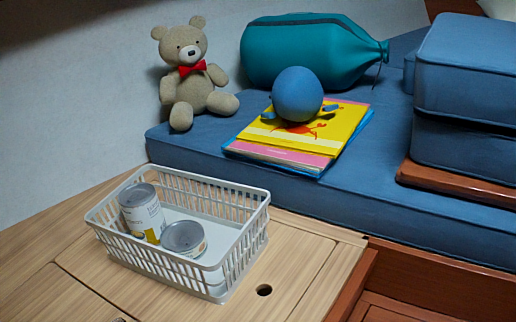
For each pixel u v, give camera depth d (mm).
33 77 906
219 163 893
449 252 674
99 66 998
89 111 998
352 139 853
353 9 1427
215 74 1001
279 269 716
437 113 617
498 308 648
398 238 724
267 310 641
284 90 787
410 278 734
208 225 833
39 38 893
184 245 737
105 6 972
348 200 745
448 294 701
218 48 1178
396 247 724
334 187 748
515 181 601
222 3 1156
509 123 560
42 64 913
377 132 878
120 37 1016
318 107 833
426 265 697
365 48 984
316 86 818
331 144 786
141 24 1041
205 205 829
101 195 968
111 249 737
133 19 1025
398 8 1554
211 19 1150
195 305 663
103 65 1004
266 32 1035
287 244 767
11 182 896
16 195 903
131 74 1050
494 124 574
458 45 607
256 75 1093
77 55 960
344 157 812
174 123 943
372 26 1487
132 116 1061
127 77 1045
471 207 641
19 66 879
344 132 819
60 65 940
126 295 692
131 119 1060
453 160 656
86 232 855
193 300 673
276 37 1018
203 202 828
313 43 976
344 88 1049
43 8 877
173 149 960
